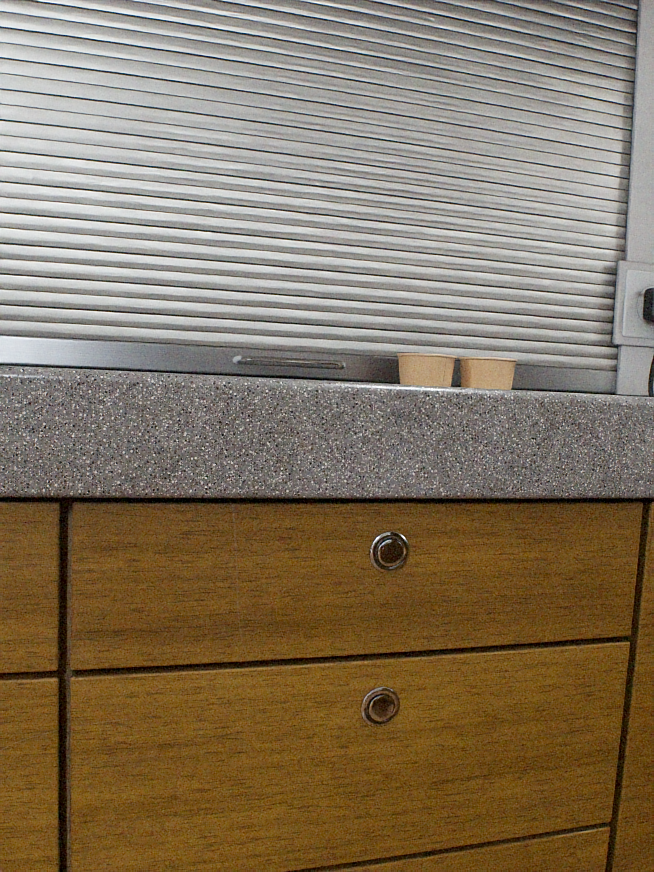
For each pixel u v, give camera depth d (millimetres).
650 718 741
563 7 837
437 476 633
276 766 632
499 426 645
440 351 831
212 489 580
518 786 703
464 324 837
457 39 804
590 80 854
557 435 662
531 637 691
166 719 601
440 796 680
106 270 725
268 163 759
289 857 643
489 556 671
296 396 592
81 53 701
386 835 668
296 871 653
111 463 557
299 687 631
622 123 871
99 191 720
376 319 807
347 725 647
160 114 725
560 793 718
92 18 699
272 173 761
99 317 727
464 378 749
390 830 669
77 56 699
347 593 636
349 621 638
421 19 791
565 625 701
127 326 736
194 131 736
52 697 574
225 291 759
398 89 791
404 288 813
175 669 605
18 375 533
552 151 849
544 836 721
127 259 729
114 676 587
